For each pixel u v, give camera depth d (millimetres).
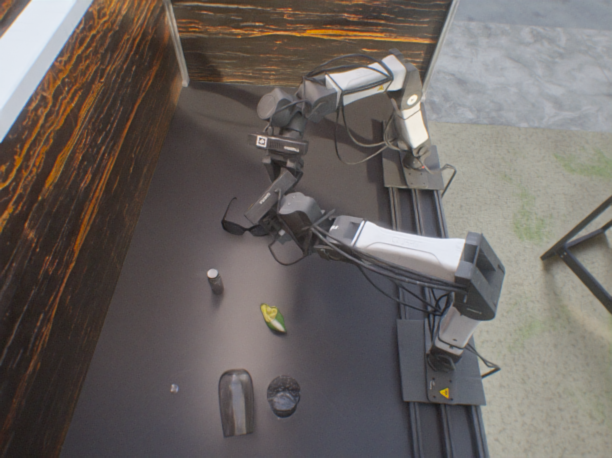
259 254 1130
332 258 729
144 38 1144
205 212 1201
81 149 854
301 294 1069
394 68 888
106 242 990
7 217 650
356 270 1117
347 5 1270
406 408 924
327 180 1293
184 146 1346
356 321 1035
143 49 1141
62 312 821
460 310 657
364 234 693
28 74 288
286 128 884
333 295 1072
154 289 1057
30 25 315
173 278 1077
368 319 1039
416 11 1277
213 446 864
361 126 1441
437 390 915
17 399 700
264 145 813
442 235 1171
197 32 1369
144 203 1209
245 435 878
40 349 756
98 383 923
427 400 911
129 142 1086
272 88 1535
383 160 1318
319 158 1345
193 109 1449
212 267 1101
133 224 1145
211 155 1329
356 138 1406
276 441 875
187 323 1011
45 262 755
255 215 767
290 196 739
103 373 935
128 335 987
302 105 875
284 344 993
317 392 934
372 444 880
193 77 1525
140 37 1116
